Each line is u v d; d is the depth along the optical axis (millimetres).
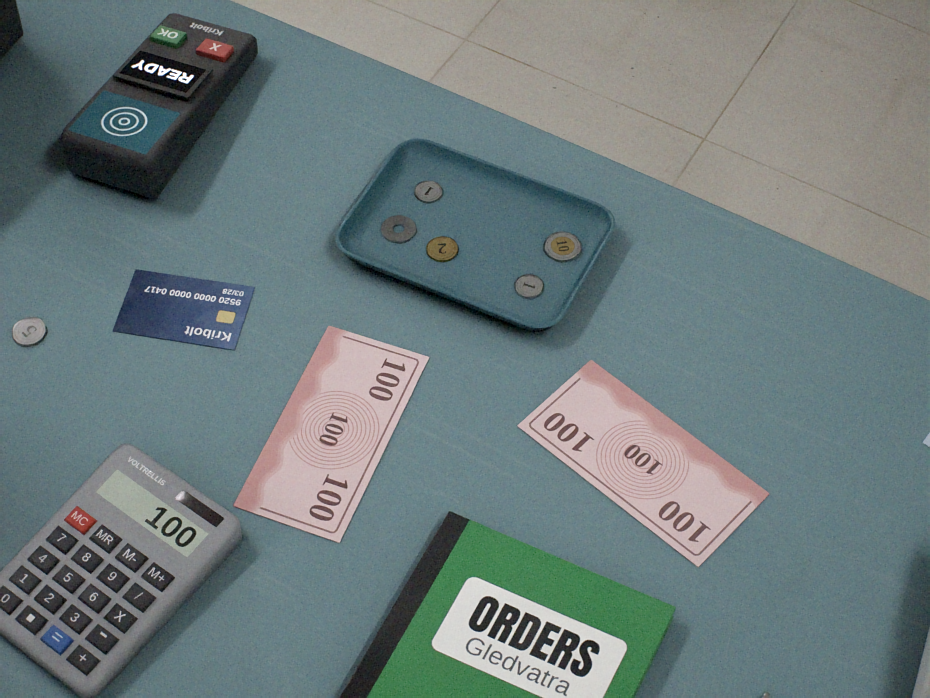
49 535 1014
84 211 1190
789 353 1120
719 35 2592
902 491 1056
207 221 1184
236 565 1024
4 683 974
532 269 1155
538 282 1147
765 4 2636
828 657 988
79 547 1012
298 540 1035
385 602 1010
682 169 2425
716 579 1019
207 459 1069
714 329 1131
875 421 1088
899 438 1080
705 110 2495
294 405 1092
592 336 1127
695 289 1151
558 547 1033
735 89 2522
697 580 1019
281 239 1175
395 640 980
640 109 2495
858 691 974
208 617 1003
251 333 1127
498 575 1005
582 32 2592
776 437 1080
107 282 1152
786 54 2569
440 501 1052
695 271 1160
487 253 1163
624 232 1180
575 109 2494
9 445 1073
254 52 1265
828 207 2386
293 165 1216
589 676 966
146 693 972
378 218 1181
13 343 1121
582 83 2526
